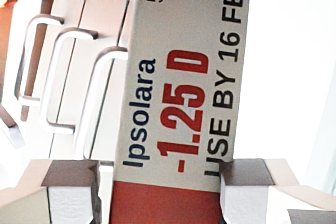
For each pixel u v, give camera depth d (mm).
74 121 453
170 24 108
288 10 339
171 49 108
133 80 109
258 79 350
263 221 102
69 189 100
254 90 352
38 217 99
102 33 418
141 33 108
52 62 418
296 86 369
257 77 349
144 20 108
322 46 366
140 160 110
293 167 400
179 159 110
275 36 343
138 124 110
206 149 110
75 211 102
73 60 463
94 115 421
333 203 89
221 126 110
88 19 443
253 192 100
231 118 110
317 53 366
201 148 110
